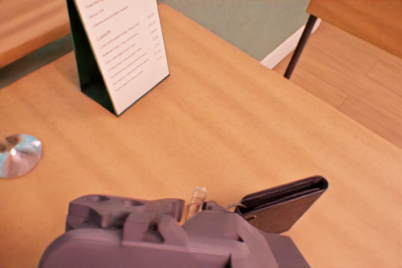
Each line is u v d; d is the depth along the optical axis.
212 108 0.450
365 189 0.395
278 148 0.420
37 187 0.361
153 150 0.402
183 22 0.556
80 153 0.390
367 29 0.668
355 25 0.678
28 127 0.405
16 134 0.393
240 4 0.986
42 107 0.425
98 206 0.084
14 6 0.489
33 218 0.340
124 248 0.067
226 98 0.463
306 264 0.083
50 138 0.399
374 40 0.671
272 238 0.097
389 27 0.641
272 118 0.448
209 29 0.930
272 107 0.460
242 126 0.436
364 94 1.549
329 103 1.494
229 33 1.042
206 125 0.431
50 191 0.359
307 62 1.649
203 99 0.458
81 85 0.435
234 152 0.410
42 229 0.335
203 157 0.402
